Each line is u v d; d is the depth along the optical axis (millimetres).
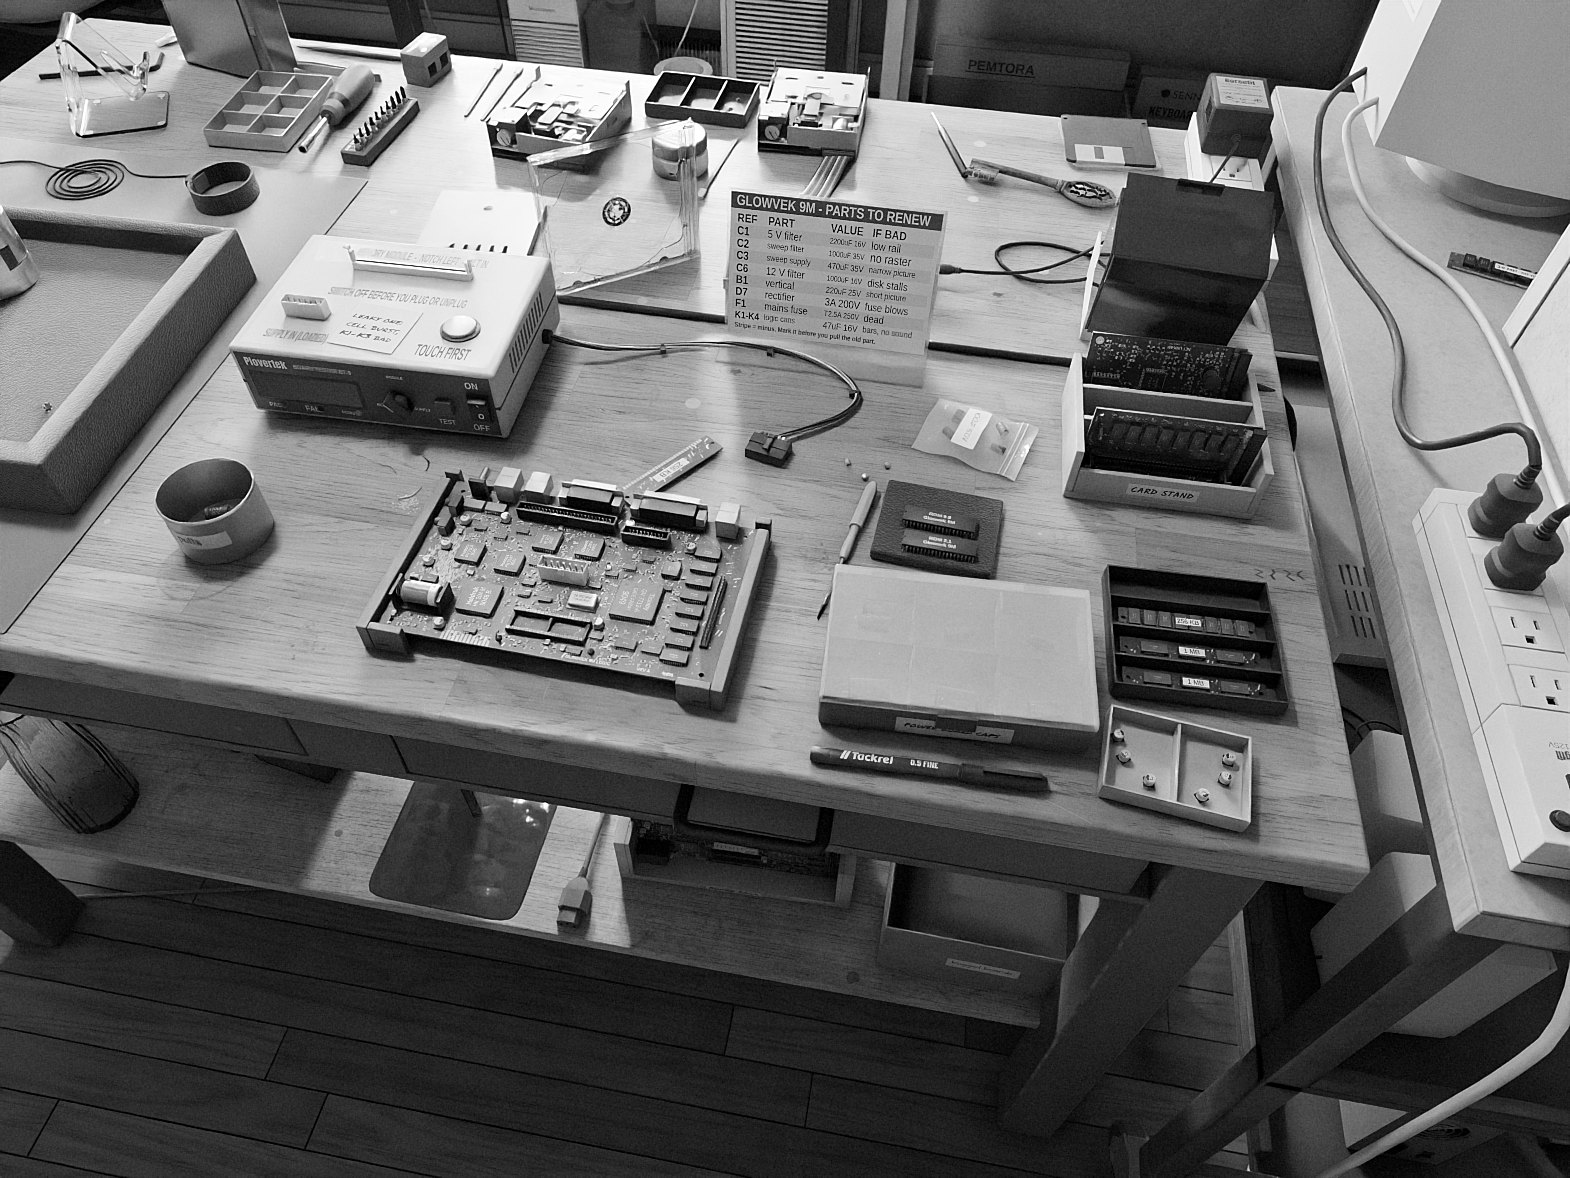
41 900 1291
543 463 808
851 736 661
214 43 1163
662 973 1327
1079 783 643
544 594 708
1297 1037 780
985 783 636
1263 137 1031
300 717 692
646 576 720
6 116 1121
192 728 800
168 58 1210
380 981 1314
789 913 1129
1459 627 652
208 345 886
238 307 919
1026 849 720
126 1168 1179
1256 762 655
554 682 682
